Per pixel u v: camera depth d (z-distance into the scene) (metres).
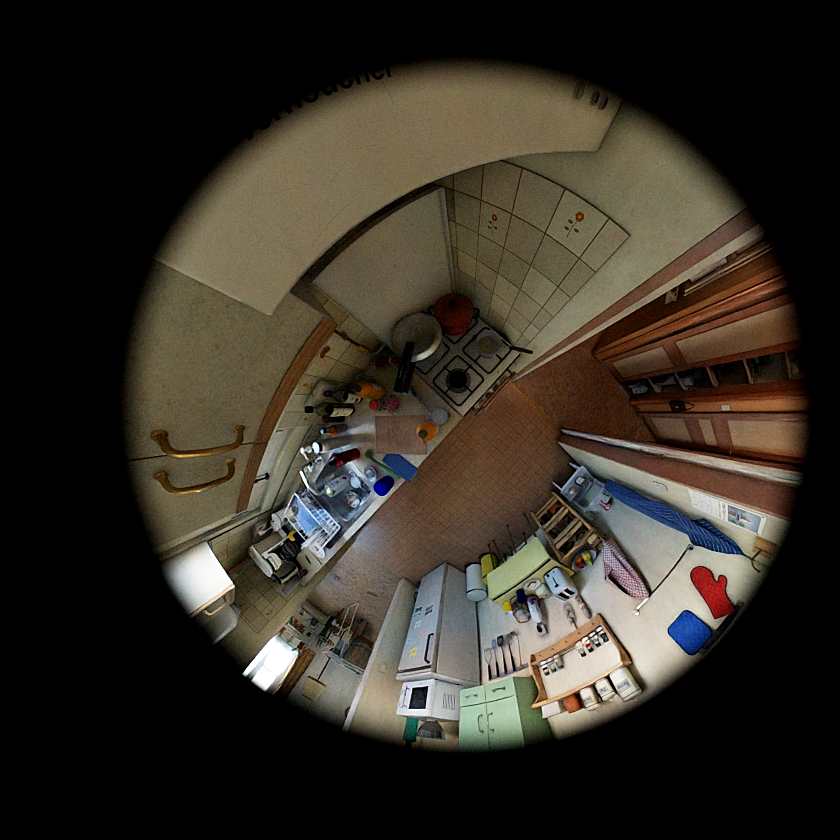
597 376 1.689
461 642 0.694
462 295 0.683
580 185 0.126
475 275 0.556
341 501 0.839
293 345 0.164
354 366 0.683
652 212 0.087
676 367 0.869
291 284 0.050
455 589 1.249
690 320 0.554
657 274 0.152
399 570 1.592
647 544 0.605
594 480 1.252
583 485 1.282
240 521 0.400
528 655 0.479
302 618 1.122
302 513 0.664
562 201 0.167
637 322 1.074
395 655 0.622
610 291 0.258
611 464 0.921
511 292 0.507
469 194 0.254
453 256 0.526
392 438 0.765
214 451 0.085
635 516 0.832
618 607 0.435
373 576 1.582
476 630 0.860
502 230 0.310
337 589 1.555
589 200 0.139
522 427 1.668
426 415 0.775
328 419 0.651
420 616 0.939
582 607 0.577
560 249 0.261
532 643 0.554
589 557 0.811
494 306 0.653
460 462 1.655
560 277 0.326
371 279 0.391
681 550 0.388
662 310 0.782
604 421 1.668
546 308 0.454
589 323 0.377
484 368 0.826
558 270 0.313
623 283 0.220
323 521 0.751
